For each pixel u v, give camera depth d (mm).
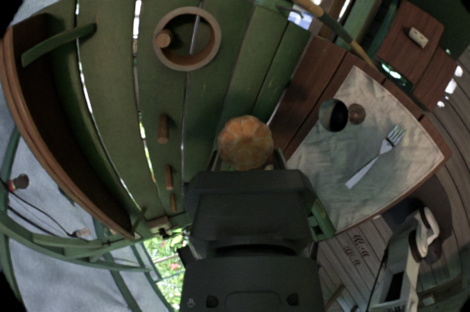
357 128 291
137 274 2080
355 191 320
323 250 1387
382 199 261
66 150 153
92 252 595
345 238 1153
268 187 118
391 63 371
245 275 54
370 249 931
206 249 93
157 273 3740
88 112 188
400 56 326
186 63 200
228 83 327
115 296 944
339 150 341
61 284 313
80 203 194
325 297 1381
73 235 430
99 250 628
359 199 312
